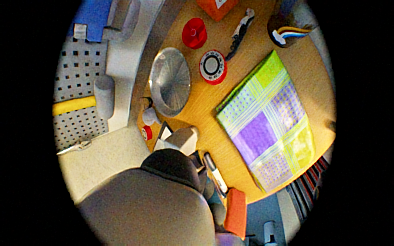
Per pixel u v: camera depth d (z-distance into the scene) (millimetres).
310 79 75
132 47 176
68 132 93
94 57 101
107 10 56
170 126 274
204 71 160
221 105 175
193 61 196
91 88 129
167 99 243
